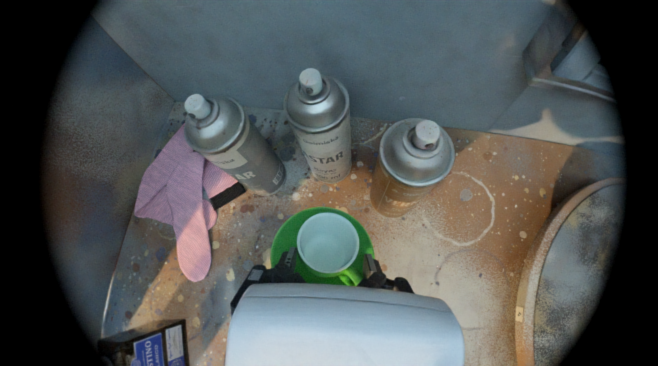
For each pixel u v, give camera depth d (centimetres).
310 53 31.5
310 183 40.1
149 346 26.9
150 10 27.2
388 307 6.6
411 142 20.8
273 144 42.9
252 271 20.8
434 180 21.4
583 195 28.6
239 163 27.9
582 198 28.5
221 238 38.5
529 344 24.2
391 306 6.7
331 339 6.0
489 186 37.5
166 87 43.9
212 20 28.2
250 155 28.1
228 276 36.5
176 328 32.1
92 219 33.8
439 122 40.9
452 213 36.8
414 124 20.9
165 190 41.5
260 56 33.3
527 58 23.7
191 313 35.2
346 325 6.1
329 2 24.2
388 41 27.7
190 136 23.8
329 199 39.0
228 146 24.4
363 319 6.3
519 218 35.6
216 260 37.5
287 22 27.4
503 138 39.8
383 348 6.0
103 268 36.0
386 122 42.4
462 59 27.9
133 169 40.7
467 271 34.1
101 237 35.5
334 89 23.4
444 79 31.6
